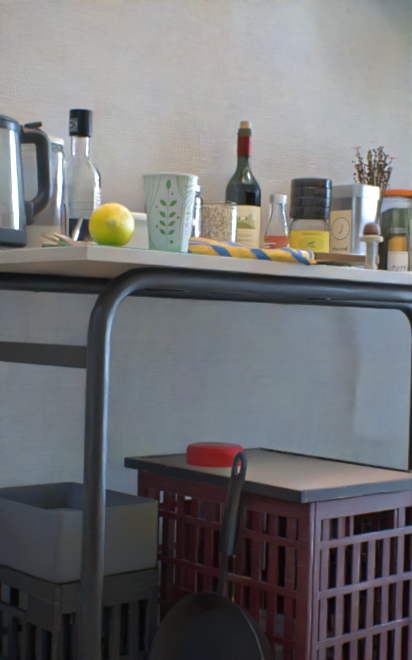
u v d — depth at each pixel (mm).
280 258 1571
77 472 1946
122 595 1652
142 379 2041
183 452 2114
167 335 2080
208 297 2030
